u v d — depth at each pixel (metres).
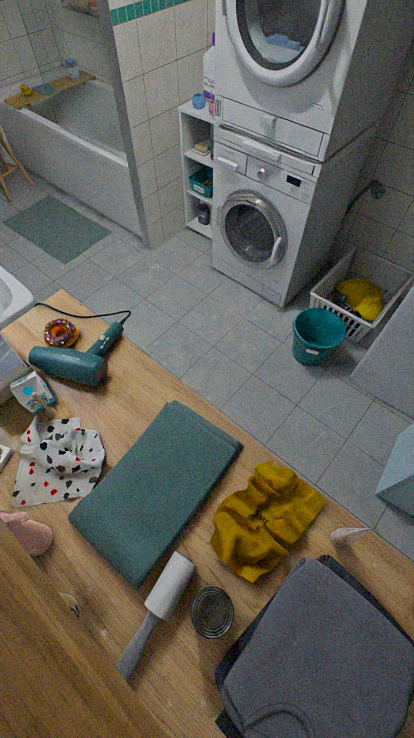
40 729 0.086
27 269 2.434
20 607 0.099
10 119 2.692
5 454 0.785
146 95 1.801
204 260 2.461
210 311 2.208
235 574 0.669
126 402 0.869
